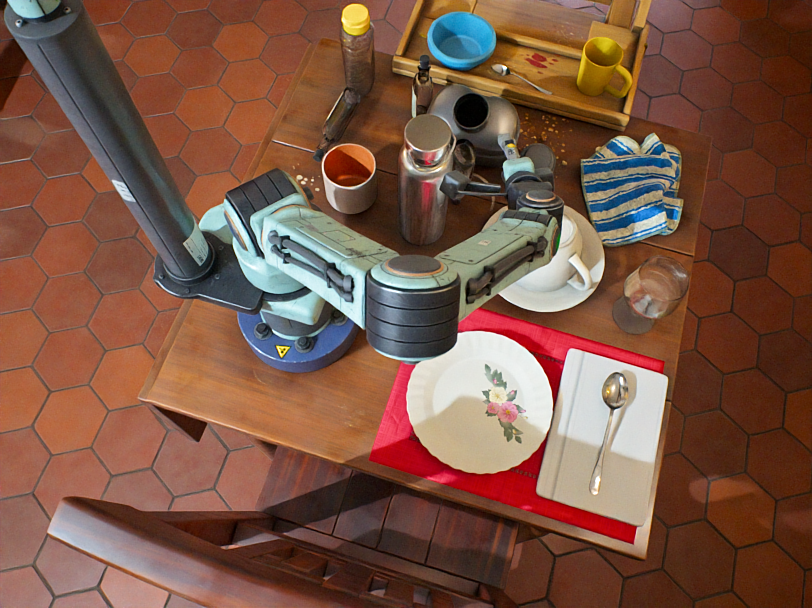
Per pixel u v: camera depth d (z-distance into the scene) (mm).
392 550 1134
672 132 1147
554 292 1008
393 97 1163
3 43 2162
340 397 950
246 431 928
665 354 986
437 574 1121
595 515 890
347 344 958
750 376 1764
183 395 946
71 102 514
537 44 1182
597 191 1089
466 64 1126
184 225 711
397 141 1127
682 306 1017
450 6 1229
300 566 684
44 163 1982
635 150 1099
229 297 796
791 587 1560
